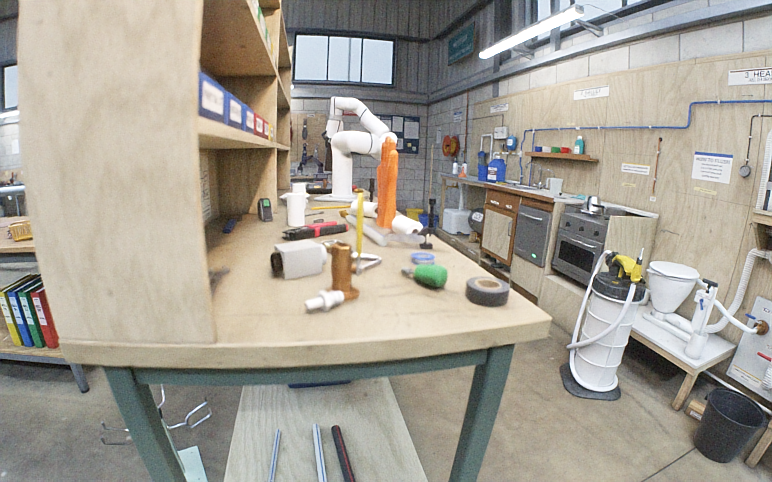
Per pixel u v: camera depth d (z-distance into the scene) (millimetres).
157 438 424
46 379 1277
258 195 1165
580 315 1708
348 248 493
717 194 1397
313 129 6012
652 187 1867
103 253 307
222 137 415
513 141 3430
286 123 1913
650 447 1074
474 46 4352
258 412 1122
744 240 1246
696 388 1381
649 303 1865
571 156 2525
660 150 1769
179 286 337
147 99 276
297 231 832
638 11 1852
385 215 991
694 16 1304
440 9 5730
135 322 336
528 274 2598
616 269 1451
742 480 777
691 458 960
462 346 431
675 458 984
